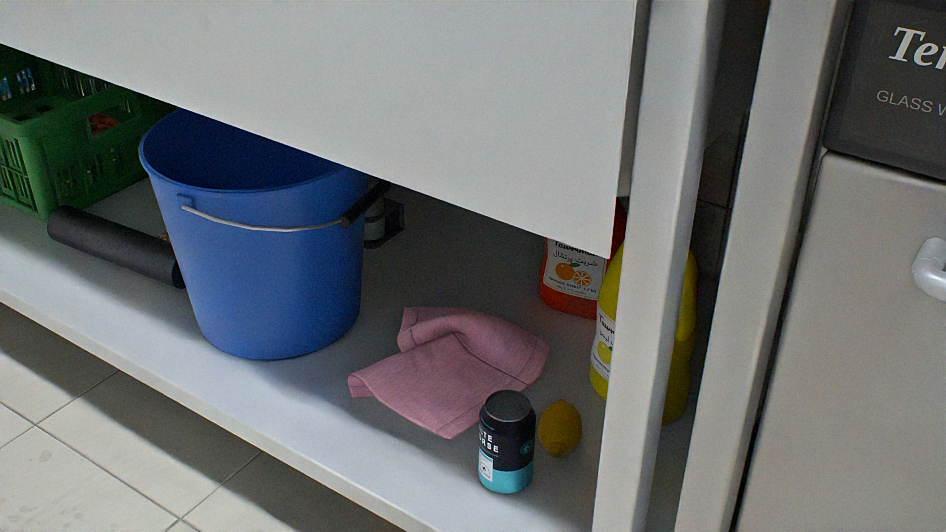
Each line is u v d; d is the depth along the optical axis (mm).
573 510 991
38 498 1259
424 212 1483
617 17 572
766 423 707
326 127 762
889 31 532
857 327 628
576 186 647
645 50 626
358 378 1131
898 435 648
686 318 1012
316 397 1131
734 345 656
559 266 1236
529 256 1384
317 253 1108
